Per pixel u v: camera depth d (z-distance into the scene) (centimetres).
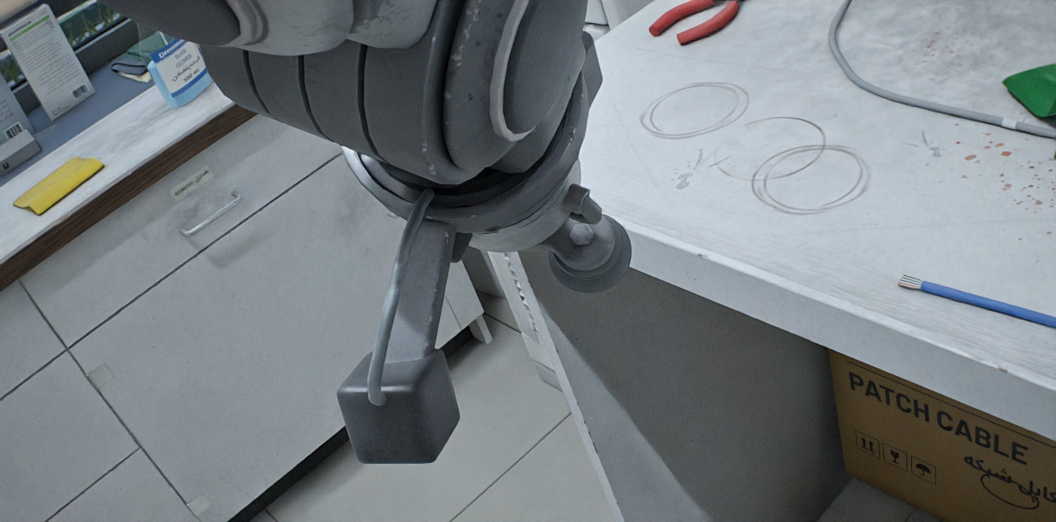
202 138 142.5
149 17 13.9
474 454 173.8
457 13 17.9
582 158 69.3
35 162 154.7
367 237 169.3
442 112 19.0
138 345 146.4
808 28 74.8
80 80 171.4
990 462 104.1
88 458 145.4
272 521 174.7
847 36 72.1
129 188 137.0
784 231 56.2
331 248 165.1
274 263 158.7
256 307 158.7
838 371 116.7
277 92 19.8
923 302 48.2
